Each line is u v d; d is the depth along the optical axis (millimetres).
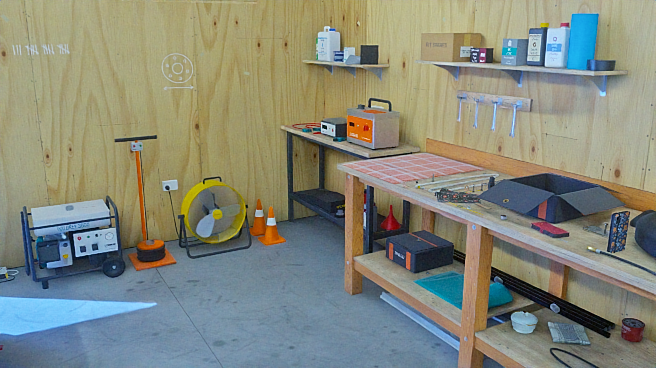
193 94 4587
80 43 4084
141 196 4421
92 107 4221
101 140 4306
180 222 4432
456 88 3657
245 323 3405
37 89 4008
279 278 4042
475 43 3369
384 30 4260
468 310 2761
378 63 4382
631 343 2645
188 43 4476
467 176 3285
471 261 2700
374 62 4244
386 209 4536
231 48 4662
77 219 3904
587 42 2626
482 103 3446
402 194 3199
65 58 4056
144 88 4382
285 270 4180
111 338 3226
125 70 4282
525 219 2513
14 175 4053
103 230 3981
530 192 2488
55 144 4148
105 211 3989
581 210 2342
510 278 3298
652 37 2502
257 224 4945
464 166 3495
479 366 2834
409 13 3977
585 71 2535
